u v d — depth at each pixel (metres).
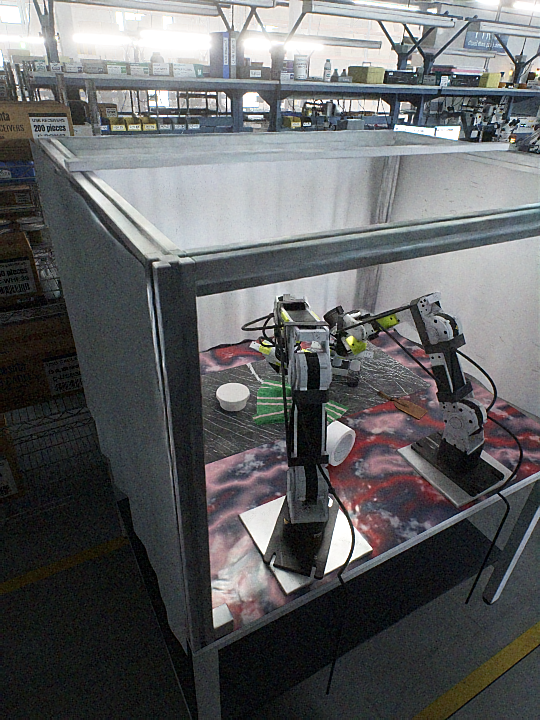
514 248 1.388
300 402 0.902
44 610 1.646
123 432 0.868
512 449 1.324
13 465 1.730
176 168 1.362
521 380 1.464
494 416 1.450
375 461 1.261
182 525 0.653
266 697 1.242
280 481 1.186
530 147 5.510
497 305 1.485
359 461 1.259
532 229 0.718
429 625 1.656
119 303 0.569
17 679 1.461
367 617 1.435
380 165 1.716
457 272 1.581
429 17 3.983
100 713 1.393
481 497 1.168
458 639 1.619
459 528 1.732
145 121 3.746
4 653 1.523
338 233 0.572
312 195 1.623
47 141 1.135
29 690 1.437
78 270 0.863
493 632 1.645
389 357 1.725
